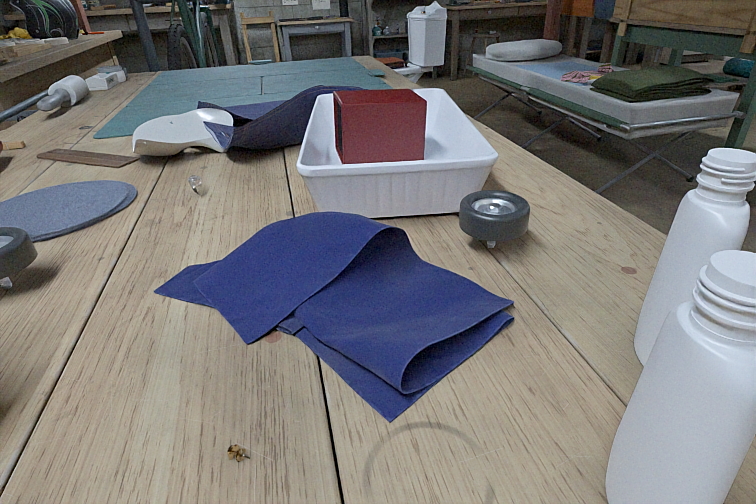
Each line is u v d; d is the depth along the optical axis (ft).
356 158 1.829
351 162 1.833
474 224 1.242
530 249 1.340
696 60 18.331
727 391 0.454
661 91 7.103
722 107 7.116
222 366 0.975
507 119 12.299
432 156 1.984
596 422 0.818
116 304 1.183
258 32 16.561
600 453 0.765
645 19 9.110
